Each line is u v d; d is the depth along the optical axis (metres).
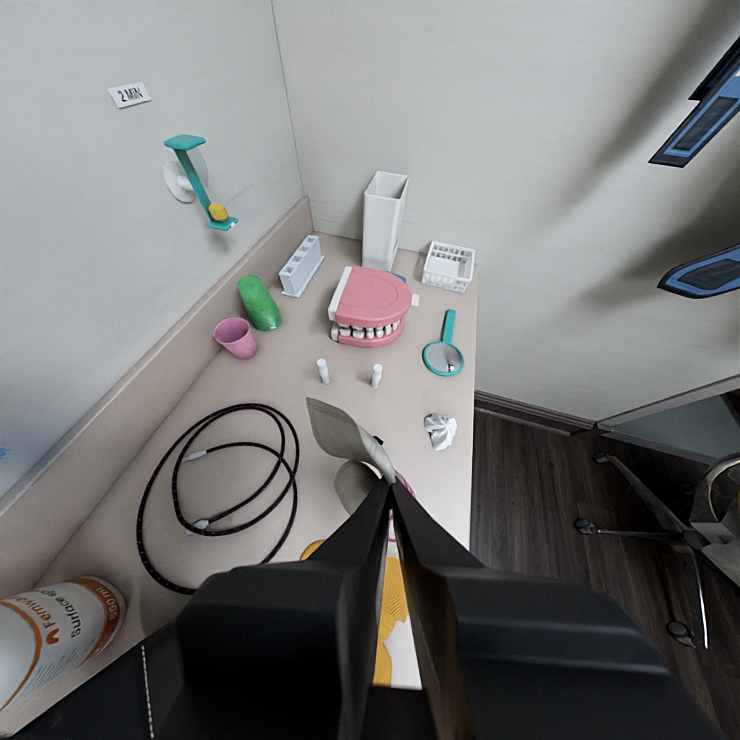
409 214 0.625
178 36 0.294
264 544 0.313
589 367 0.891
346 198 0.637
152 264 0.333
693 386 0.827
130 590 0.284
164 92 0.295
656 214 0.489
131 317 0.325
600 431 1.164
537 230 0.573
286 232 0.597
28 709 0.235
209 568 0.298
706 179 0.432
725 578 0.999
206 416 0.404
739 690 0.831
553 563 1.003
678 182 0.444
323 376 0.422
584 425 1.180
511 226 0.581
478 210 0.573
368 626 0.058
